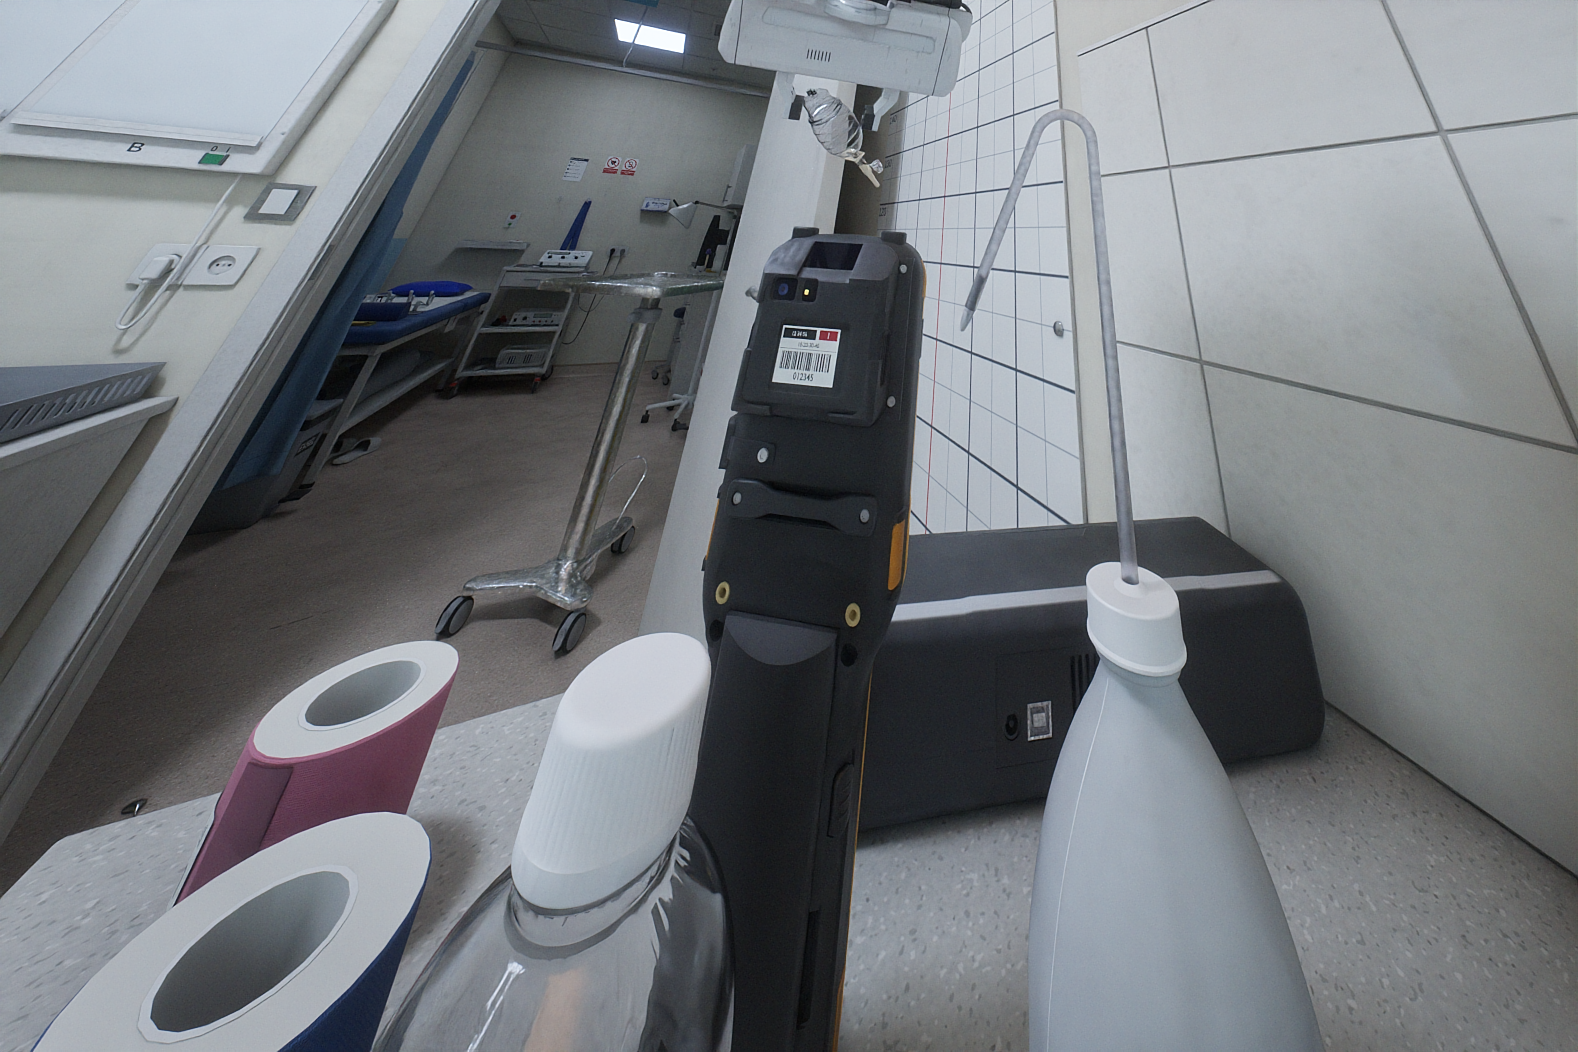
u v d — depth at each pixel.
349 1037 0.115
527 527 1.946
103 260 1.043
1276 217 0.355
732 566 0.173
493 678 1.292
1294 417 0.313
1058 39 0.653
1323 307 0.316
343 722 0.191
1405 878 0.192
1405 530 0.259
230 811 0.158
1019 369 0.538
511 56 4.596
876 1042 0.145
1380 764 0.235
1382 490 0.270
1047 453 0.474
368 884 0.134
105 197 1.075
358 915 0.128
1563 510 0.219
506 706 1.219
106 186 1.081
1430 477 0.256
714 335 1.443
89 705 1.165
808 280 0.202
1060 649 0.231
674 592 0.980
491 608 1.526
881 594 0.166
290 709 0.180
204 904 0.128
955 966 0.161
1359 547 0.272
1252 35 0.410
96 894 0.167
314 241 1.188
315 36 1.294
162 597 1.497
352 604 1.511
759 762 0.145
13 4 1.079
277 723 0.175
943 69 0.411
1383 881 0.190
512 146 4.344
